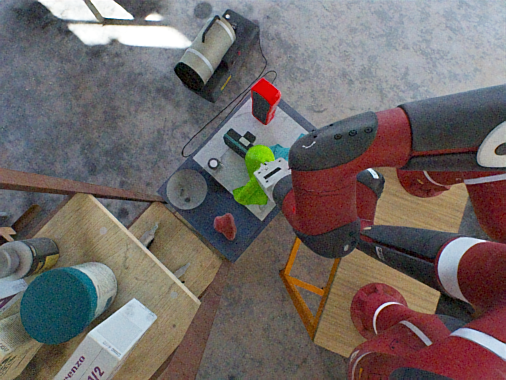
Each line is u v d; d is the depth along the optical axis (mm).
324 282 1632
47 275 352
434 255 310
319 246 310
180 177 808
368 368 313
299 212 315
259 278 1639
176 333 420
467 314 1598
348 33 1863
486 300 246
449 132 202
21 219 1685
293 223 361
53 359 416
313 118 1779
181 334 419
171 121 1786
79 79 1836
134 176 1737
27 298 348
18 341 355
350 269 805
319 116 1781
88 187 467
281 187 418
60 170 1747
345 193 270
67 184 412
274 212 805
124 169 1744
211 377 1564
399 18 1875
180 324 421
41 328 343
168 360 415
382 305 711
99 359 300
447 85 1802
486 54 1830
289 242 1668
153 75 1834
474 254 269
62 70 1846
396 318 635
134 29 1885
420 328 469
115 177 1737
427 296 792
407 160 227
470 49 1837
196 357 293
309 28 1872
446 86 1801
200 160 825
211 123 1782
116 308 426
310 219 300
